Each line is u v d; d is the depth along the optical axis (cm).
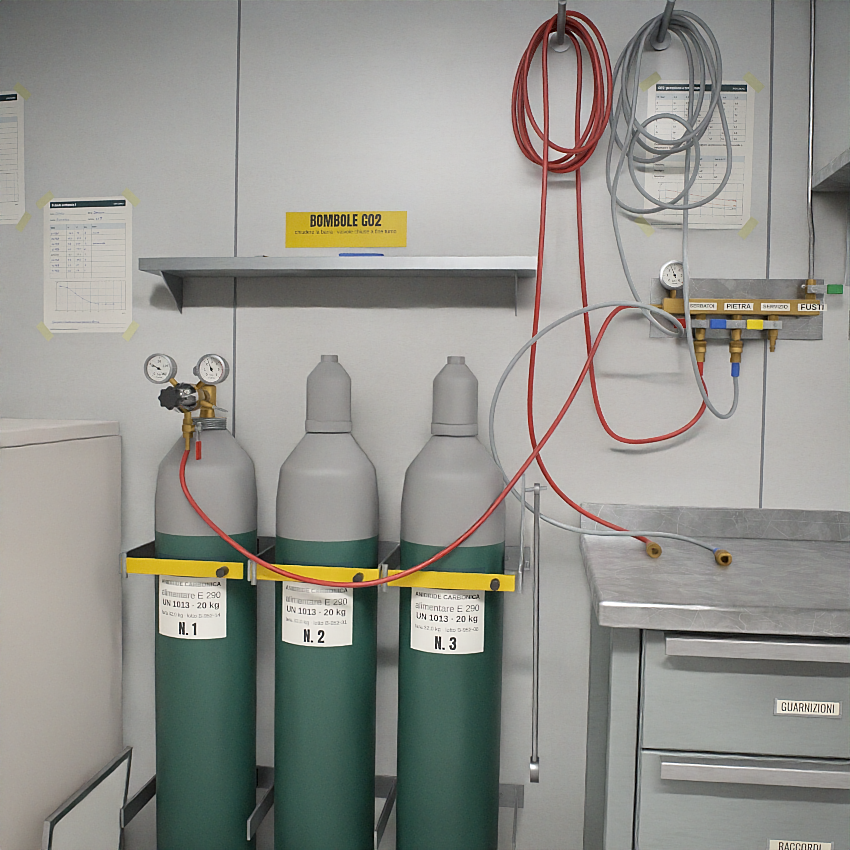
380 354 193.1
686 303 174.3
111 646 190.2
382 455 194.0
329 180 193.0
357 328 193.6
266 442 197.2
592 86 185.1
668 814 130.5
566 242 187.1
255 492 184.8
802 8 179.0
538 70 186.4
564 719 191.2
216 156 196.1
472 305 190.2
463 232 189.8
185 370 199.0
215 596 176.7
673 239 184.2
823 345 181.2
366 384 193.8
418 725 172.5
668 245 184.4
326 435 177.1
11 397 204.7
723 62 181.4
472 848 172.6
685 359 184.9
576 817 191.7
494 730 175.2
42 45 200.3
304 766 174.6
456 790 171.1
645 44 183.3
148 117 197.7
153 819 204.5
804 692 127.3
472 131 188.6
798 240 181.0
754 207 181.9
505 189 188.3
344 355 194.2
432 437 177.1
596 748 183.4
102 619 186.0
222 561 177.1
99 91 199.0
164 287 198.8
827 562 158.2
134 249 199.4
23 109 201.3
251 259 182.2
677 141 172.8
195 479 175.6
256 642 187.3
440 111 189.3
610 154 183.0
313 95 192.7
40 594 162.1
